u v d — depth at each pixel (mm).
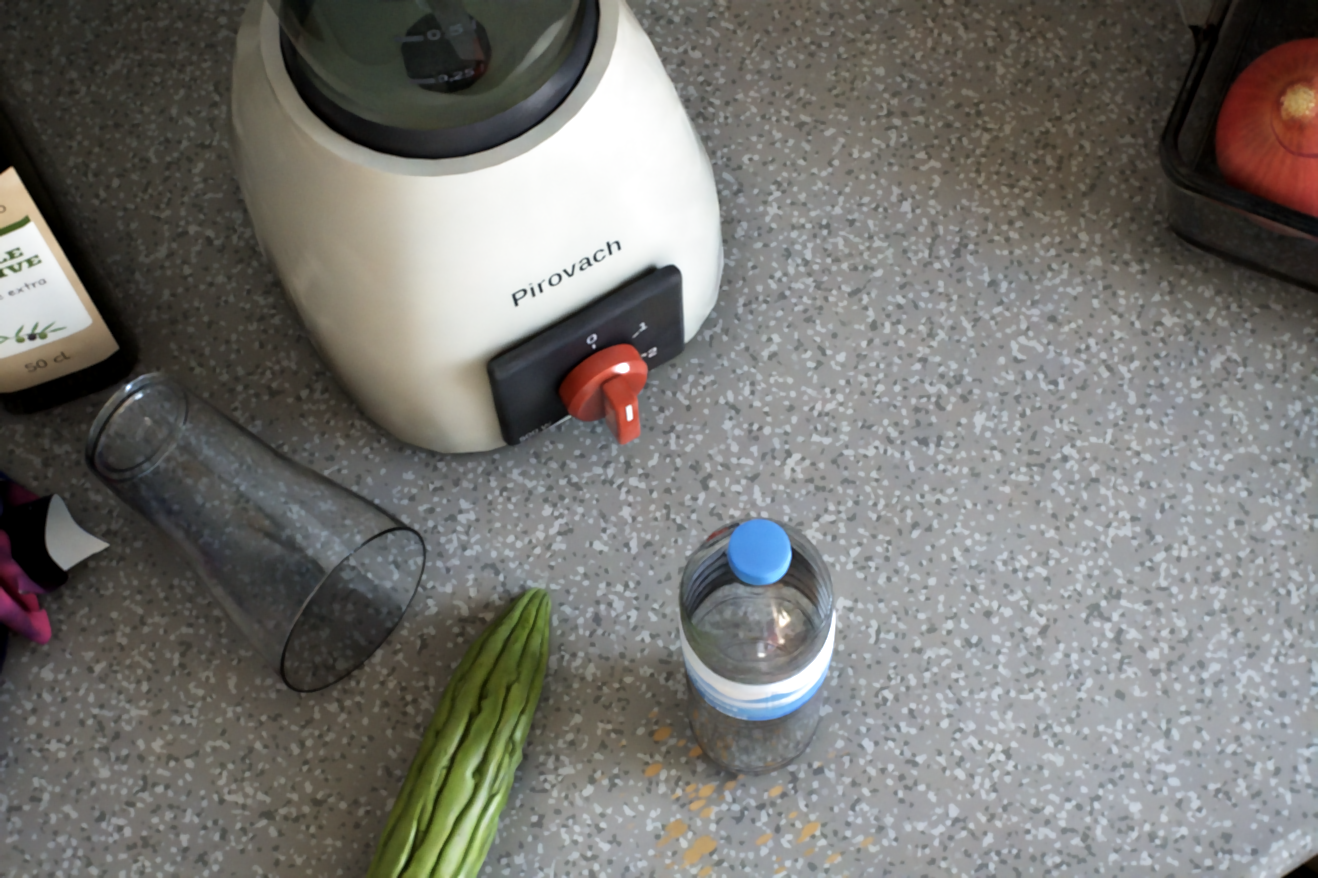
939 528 798
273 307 844
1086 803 755
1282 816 751
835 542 797
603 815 759
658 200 743
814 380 824
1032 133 864
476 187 698
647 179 733
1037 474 805
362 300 736
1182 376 819
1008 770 761
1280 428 809
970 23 886
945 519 799
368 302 734
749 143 867
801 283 841
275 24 717
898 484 805
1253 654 775
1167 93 870
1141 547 792
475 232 710
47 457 821
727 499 805
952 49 881
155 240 858
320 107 697
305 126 701
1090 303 833
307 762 770
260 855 757
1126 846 749
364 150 696
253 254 854
